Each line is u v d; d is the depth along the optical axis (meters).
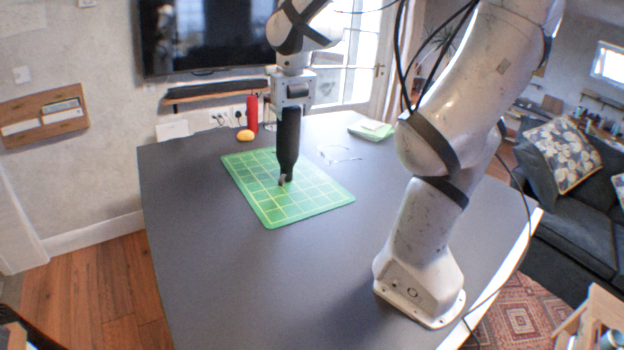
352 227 0.670
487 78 0.265
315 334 0.412
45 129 0.980
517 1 0.205
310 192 0.796
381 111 2.619
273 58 1.565
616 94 3.006
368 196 0.800
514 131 4.606
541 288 1.279
